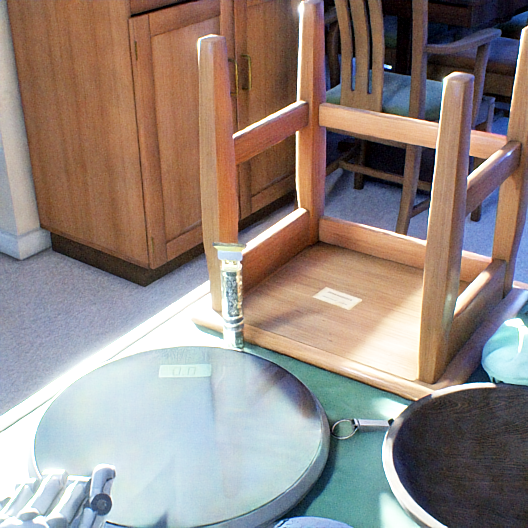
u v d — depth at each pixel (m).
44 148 2.683
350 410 1.030
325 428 0.966
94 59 2.394
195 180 2.642
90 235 2.712
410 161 2.614
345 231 1.333
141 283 2.683
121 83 2.366
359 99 2.673
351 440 0.983
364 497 0.904
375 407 1.034
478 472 0.913
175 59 2.428
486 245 2.888
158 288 2.675
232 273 1.075
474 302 1.099
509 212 1.145
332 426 0.999
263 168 2.912
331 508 0.891
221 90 1.058
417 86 2.502
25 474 0.942
